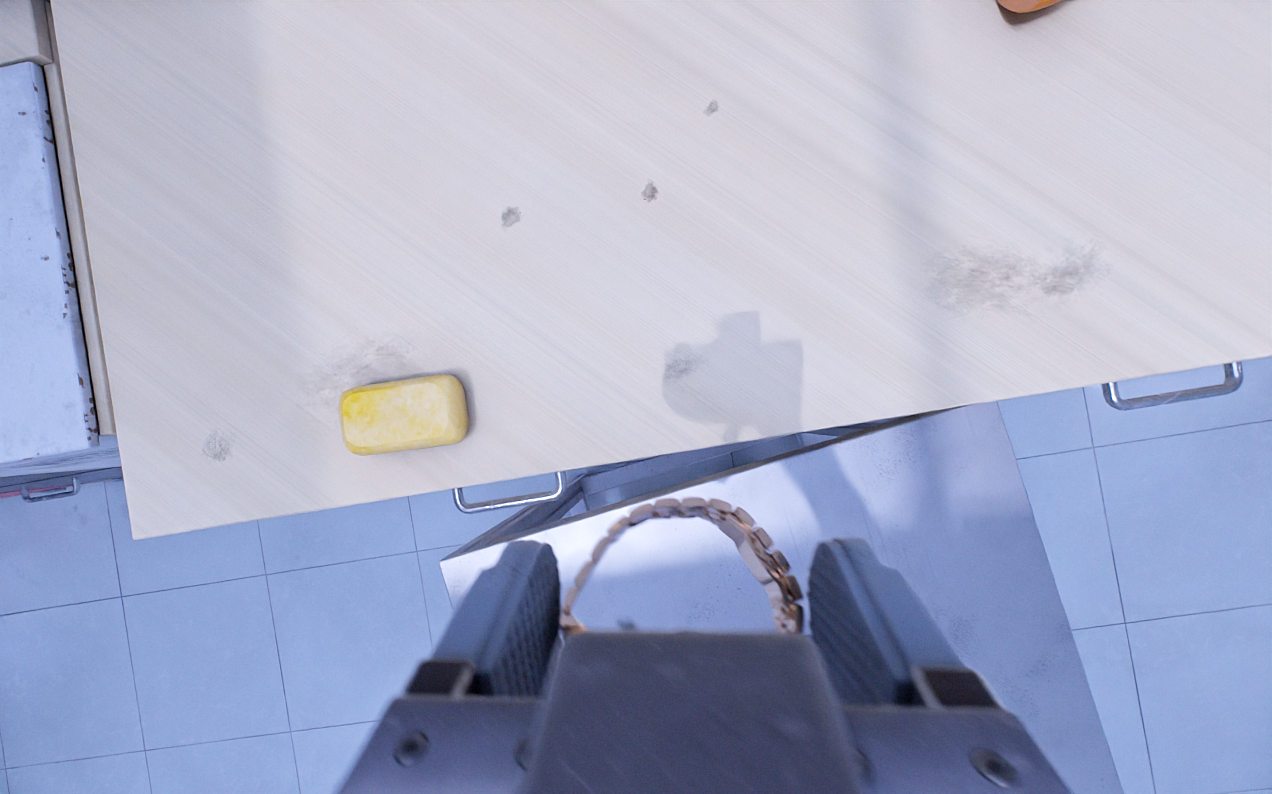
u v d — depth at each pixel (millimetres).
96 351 514
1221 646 1105
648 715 50
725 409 390
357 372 411
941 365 379
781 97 387
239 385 418
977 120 377
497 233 403
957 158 378
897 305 381
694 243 392
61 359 501
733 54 390
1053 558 1130
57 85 518
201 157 421
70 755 1298
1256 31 364
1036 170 374
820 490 466
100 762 1292
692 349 392
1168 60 368
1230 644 1104
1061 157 373
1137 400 427
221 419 419
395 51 409
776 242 387
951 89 379
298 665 1255
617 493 1199
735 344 390
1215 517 1106
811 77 386
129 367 425
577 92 399
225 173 419
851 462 464
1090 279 371
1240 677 1102
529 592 117
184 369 422
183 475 421
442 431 374
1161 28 368
